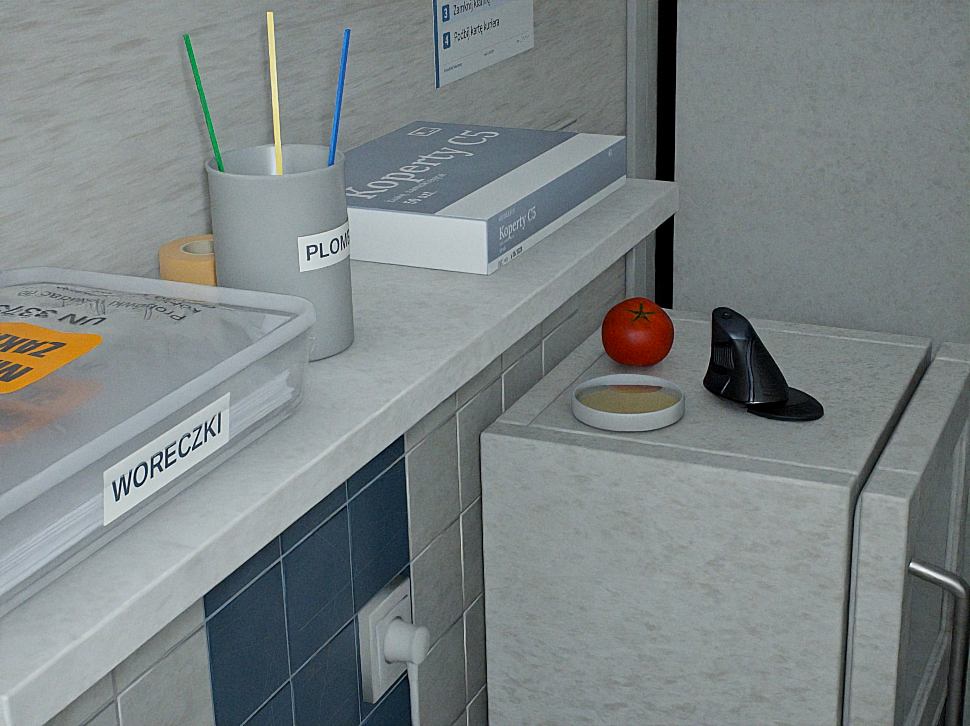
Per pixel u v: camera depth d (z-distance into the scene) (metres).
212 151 1.057
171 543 0.656
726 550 1.288
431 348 0.863
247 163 0.870
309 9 1.147
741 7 1.787
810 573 1.265
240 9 1.067
